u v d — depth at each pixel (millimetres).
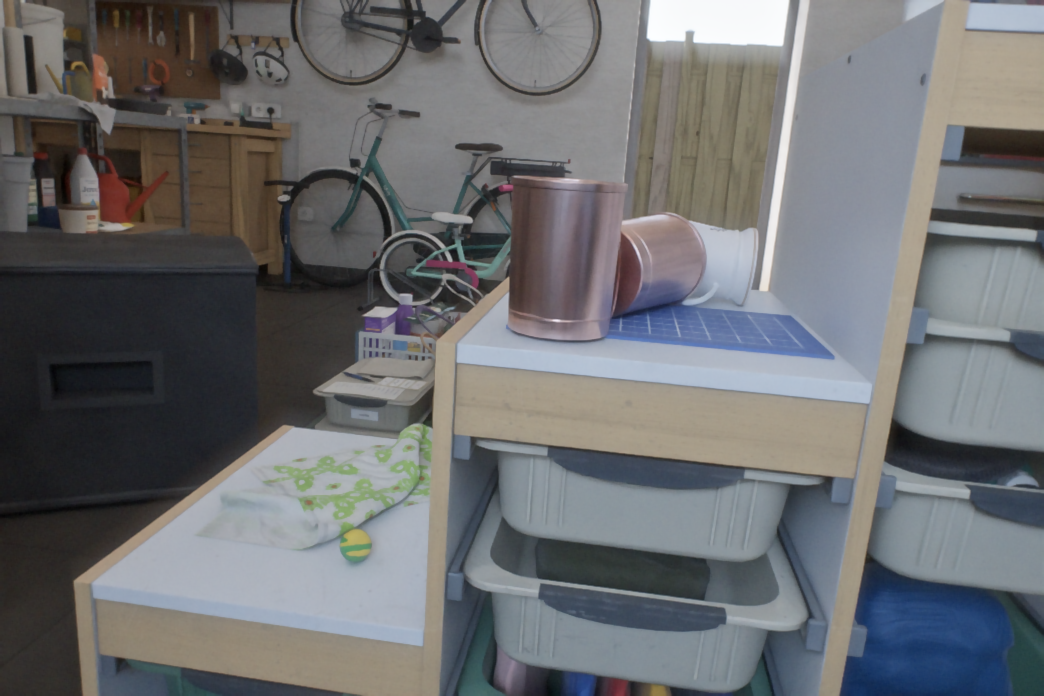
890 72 596
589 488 659
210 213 4527
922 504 632
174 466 1800
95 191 2939
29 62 2764
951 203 1316
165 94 4975
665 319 739
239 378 1810
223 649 703
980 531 630
